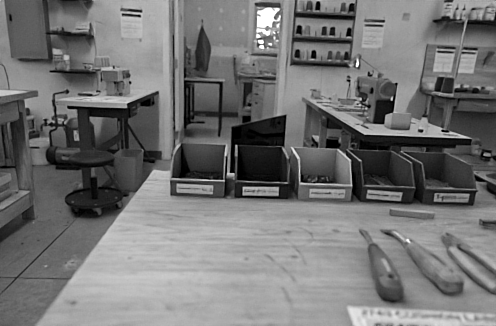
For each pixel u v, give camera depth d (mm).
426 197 766
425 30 3987
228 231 606
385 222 670
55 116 3794
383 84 2335
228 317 406
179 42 4294
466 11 3946
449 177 858
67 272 2033
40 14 3784
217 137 5623
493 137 4325
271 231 614
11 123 2453
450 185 853
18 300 1788
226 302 430
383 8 3916
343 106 3336
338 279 487
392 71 4092
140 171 3339
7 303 1764
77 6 3832
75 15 3854
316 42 3989
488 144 4346
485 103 3670
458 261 533
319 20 3931
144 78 4042
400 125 2255
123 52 3964
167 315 404
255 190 752
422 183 771
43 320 388
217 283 466
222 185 747
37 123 4141
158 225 616
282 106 4150
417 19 3955
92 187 2787
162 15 3864
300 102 4156
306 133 4120
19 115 2441
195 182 744
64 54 3893
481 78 4120
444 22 3833
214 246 556
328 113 2894
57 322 386
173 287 453
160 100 4109
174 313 408
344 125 2455
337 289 465
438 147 2159
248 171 878
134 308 413
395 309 430
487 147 4355
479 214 727
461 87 4053
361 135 2115
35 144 3796
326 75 4085
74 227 2552
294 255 541
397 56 4051
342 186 750
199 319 400
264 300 437
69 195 2854
